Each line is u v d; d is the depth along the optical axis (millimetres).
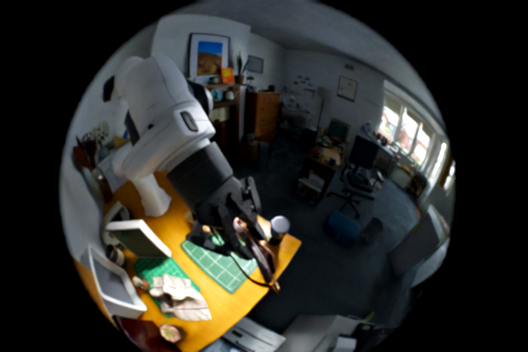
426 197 1427
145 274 346
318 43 1248
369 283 854
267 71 2236
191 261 449
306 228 1446
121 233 272
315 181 1679
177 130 72
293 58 2215
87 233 211
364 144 1293
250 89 1865
